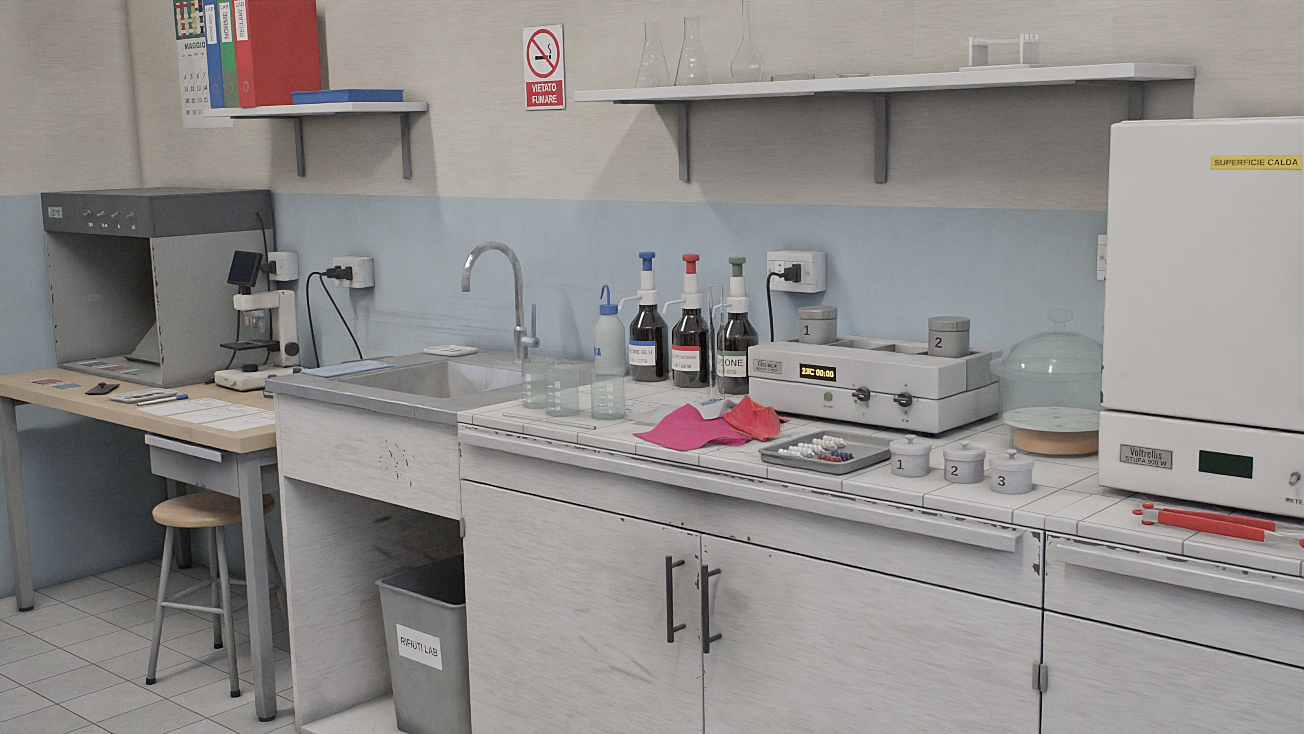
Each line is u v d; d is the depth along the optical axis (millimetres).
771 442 2543
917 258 2826
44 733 3543
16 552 4427
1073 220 2595
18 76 4480
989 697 2133
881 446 2458
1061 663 2044
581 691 2750
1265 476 1970
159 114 4680
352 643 3593
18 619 4395
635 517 2596
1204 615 1892
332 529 3511
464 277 3319
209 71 3999
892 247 2861
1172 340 2030
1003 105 2655
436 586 3540
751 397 2797
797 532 2335
